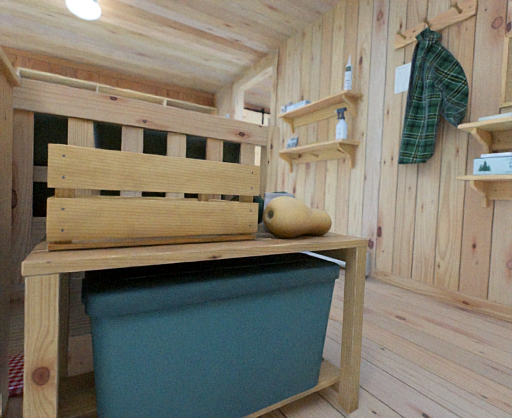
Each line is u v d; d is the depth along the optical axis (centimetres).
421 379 89.8
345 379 75.1
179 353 52.1
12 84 66.8
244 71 373.6
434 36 161.4
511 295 137.3
